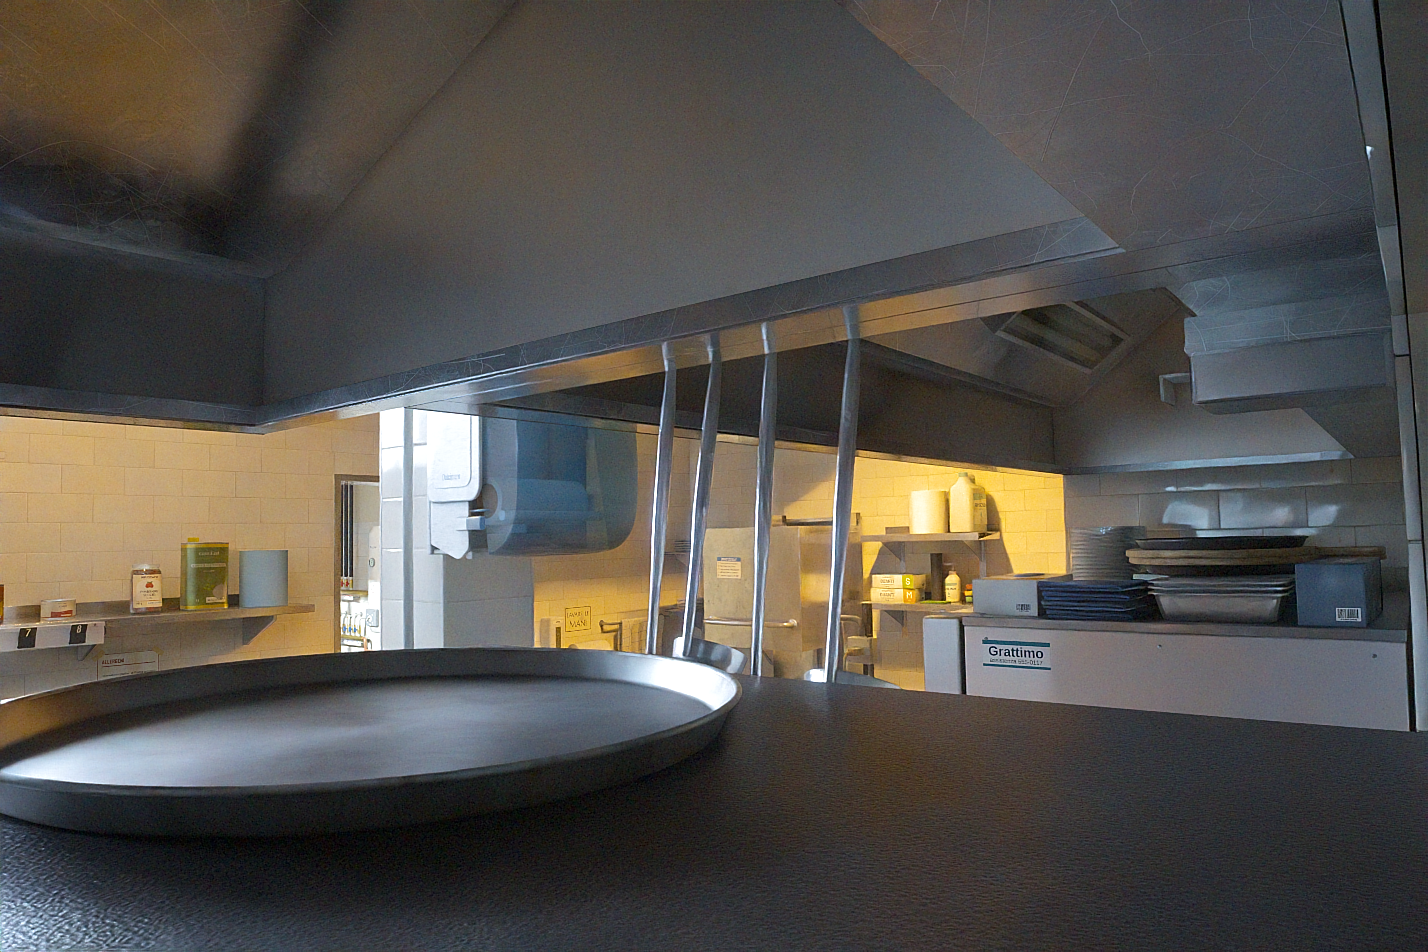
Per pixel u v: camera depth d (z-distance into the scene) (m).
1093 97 0.316
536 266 0.876
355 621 8.135
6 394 0.941
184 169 0.984
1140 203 0.422
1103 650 1.533
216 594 3.262
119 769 0.411
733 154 0.728
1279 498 2.262
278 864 0.293
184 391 1.148
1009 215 0.583
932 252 0.572
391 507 1.827
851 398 0.702
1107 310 2.258
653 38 0.790
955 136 0.609
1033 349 2.059
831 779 0.389
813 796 0.364
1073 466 2.694
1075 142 0.354
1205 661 1.433
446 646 1.704
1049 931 0.233
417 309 1.001
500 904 0.260
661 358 0.777
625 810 0.350
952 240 0.608
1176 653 1.461
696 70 0.757
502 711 0.549
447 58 0.956
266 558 3.381
